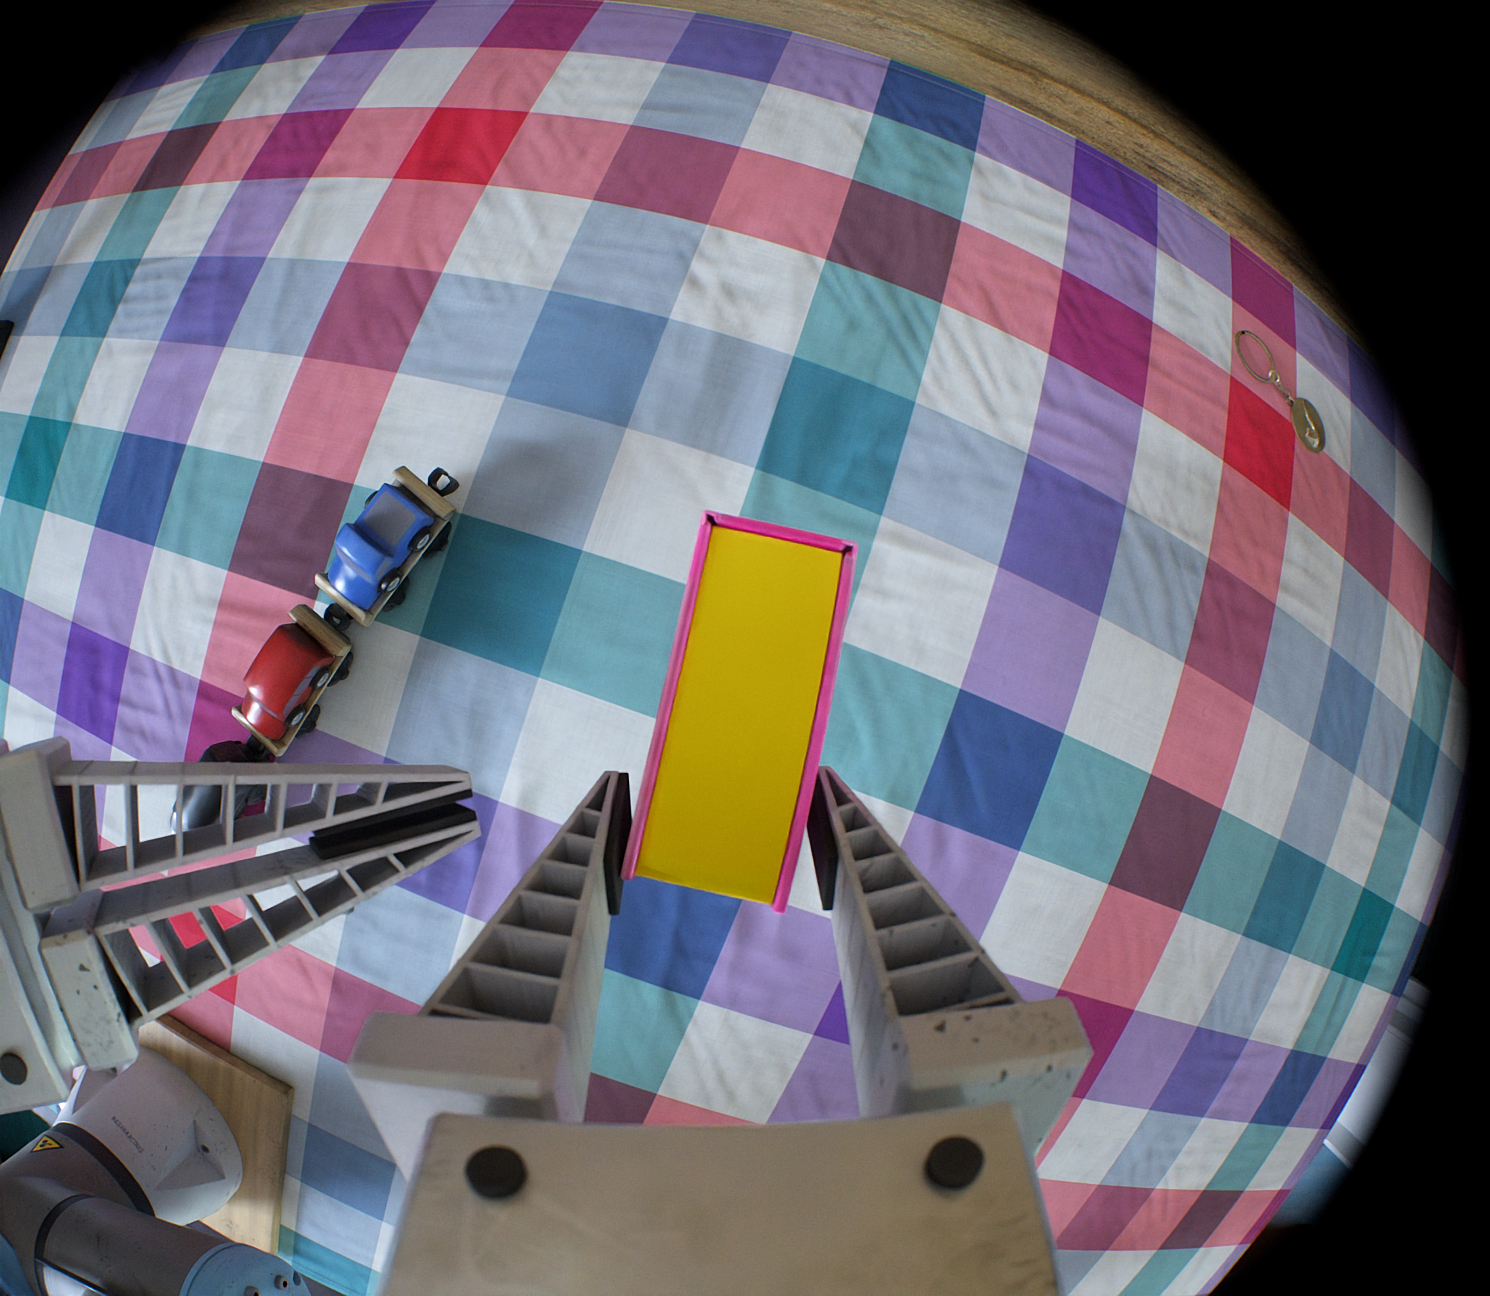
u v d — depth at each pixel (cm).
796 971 34.0
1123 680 30.7
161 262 33.0
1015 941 32.7
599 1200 6.3
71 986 9.7
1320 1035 31.0
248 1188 38.3
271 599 34.5
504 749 34.1
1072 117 25.0
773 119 28.8
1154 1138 33.0
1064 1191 34.0
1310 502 27.8
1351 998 30.4
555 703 33.6
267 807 13.6
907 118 27.9
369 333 32.4
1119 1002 32.4
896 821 32.7
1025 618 31.0
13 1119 112.3
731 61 28.4
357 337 32.5
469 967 10.5
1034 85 23.9
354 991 36.5
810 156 29.0
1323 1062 31.1
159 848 11.9
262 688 29.8
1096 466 29.6
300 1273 41.0
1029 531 30.4
